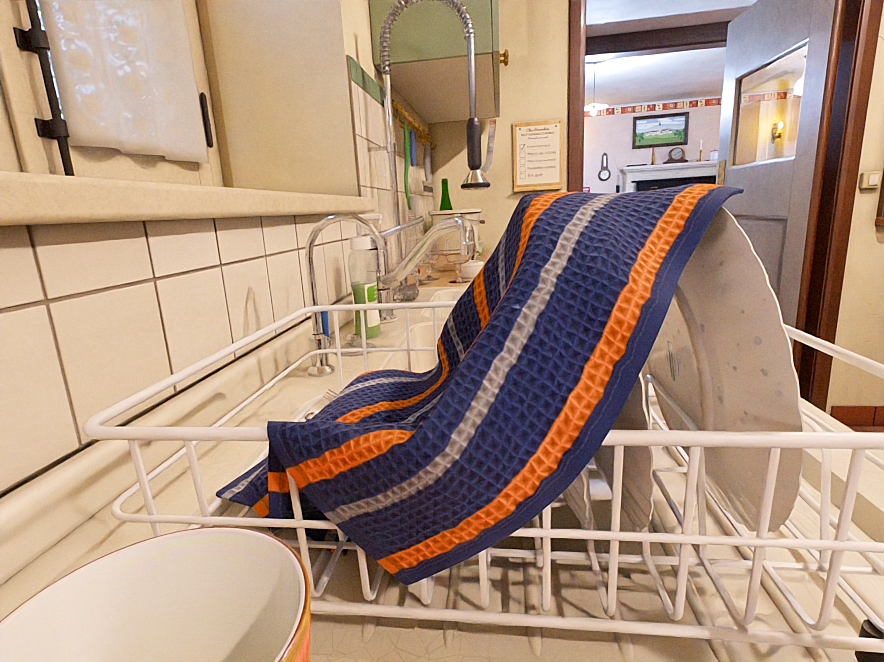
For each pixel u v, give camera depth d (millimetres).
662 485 348
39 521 325
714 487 292
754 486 243
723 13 4076
